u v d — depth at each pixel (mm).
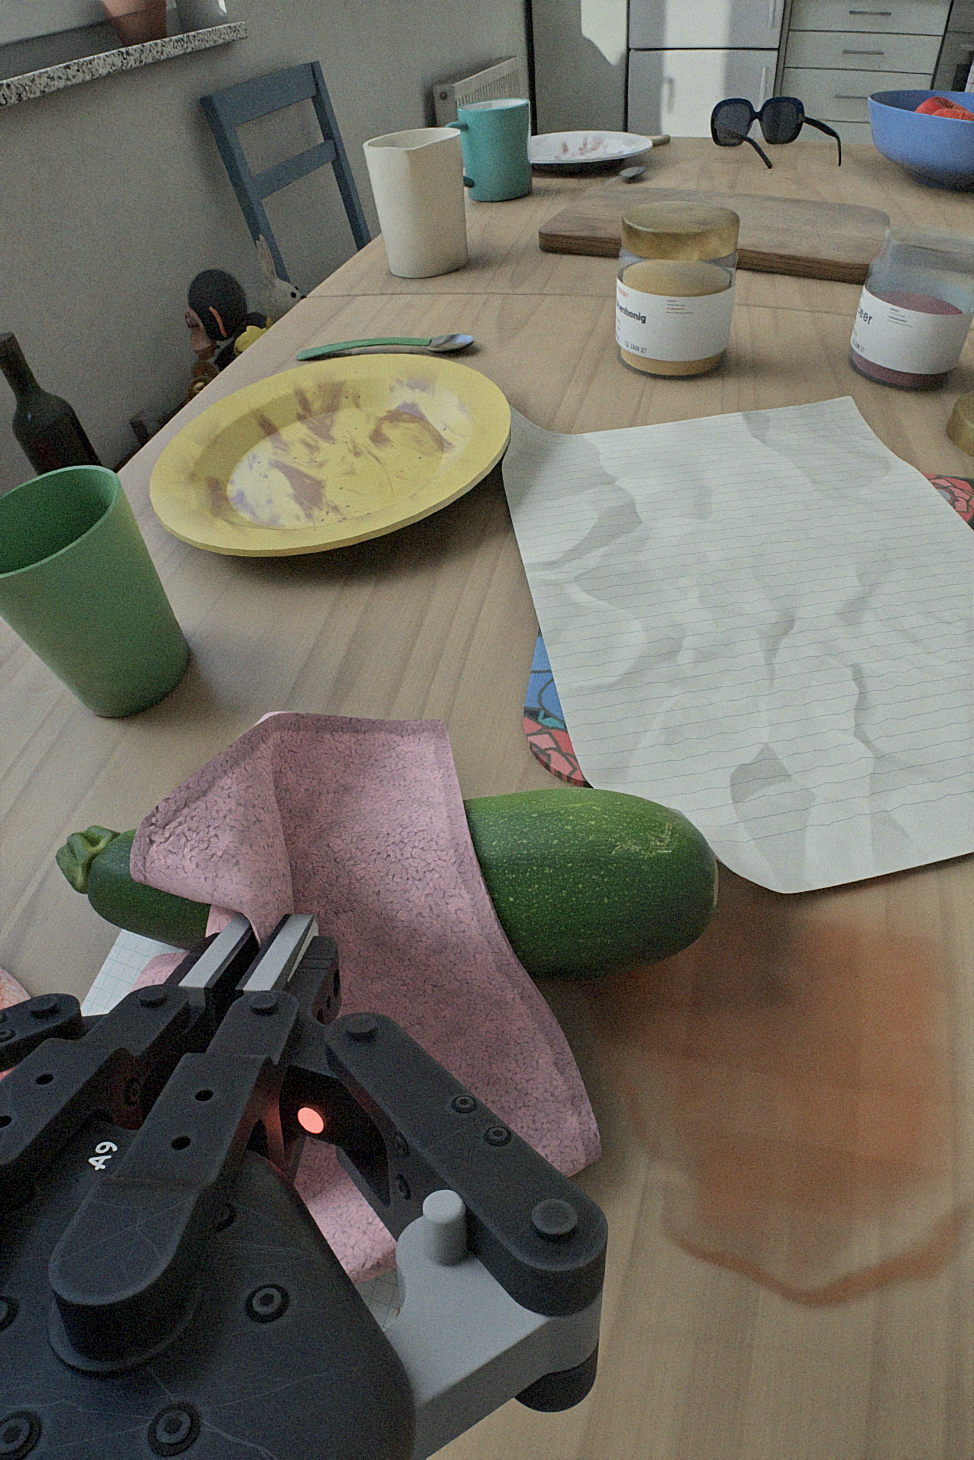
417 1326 65
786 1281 148
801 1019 187
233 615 316
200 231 1104
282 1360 55
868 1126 167
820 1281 147
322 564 332
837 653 263
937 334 362
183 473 367
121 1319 53
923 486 325
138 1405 50
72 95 799
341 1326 59
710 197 627
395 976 179
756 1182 162
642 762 241
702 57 2390
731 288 380
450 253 563
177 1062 113
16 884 237
